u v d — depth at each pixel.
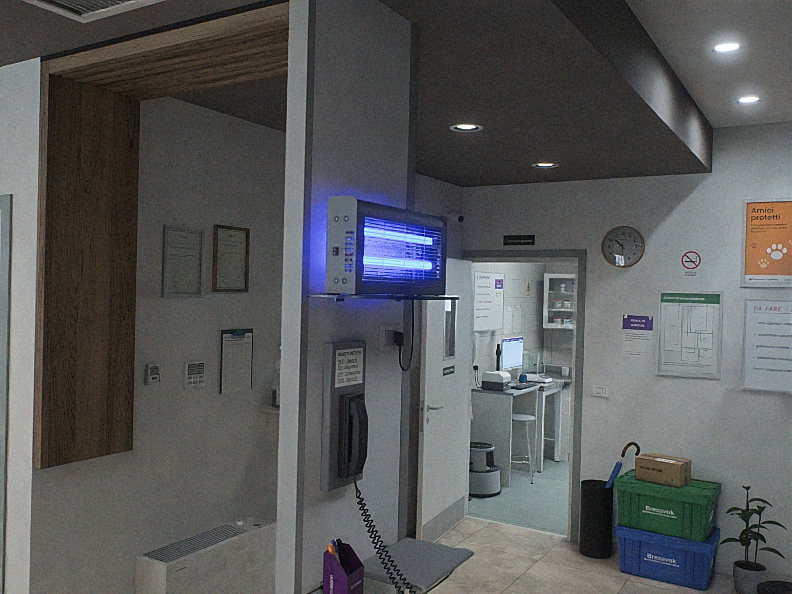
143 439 3.181
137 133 3.044
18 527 2.782
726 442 4.792
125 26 2.377
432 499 5.160
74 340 2.817
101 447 2.935
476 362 7.097
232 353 3.628
